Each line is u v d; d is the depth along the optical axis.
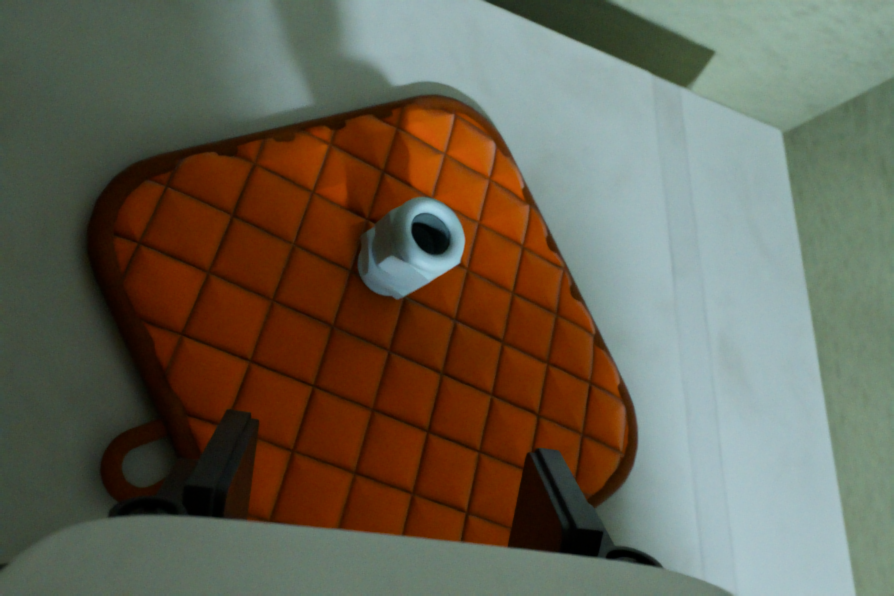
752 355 0.416
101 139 0.258
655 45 0.580
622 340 0.366
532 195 0.350
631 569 0.105
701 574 0.352
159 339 0.244
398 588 0.091
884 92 0.626
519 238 0.333
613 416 0.332
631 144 0.410
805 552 0.395
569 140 0.384
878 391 0.590
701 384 0.387
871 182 0.623
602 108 0.405
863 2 0.536
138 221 0.250
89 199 0.251
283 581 0.088
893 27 0.562
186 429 0.240
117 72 0.268
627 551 0.140
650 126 0.423
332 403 0.266
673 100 0.441
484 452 0.292
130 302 0.242
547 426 0.311
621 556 0.140
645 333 0.376
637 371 0.365
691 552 0.352
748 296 0.429
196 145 0.276
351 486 0.261
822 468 0.422
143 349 0.240
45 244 0.240
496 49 0.374
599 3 0.535
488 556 0.102
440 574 0.095
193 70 0.284
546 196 0.365
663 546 0.344
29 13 0.257
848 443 0.604
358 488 0.262
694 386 0.384
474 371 0.301
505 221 0.332
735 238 0.437
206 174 0.267
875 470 0.582
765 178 0.471
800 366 0.437
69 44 0.261
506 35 0.380
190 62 0.284
